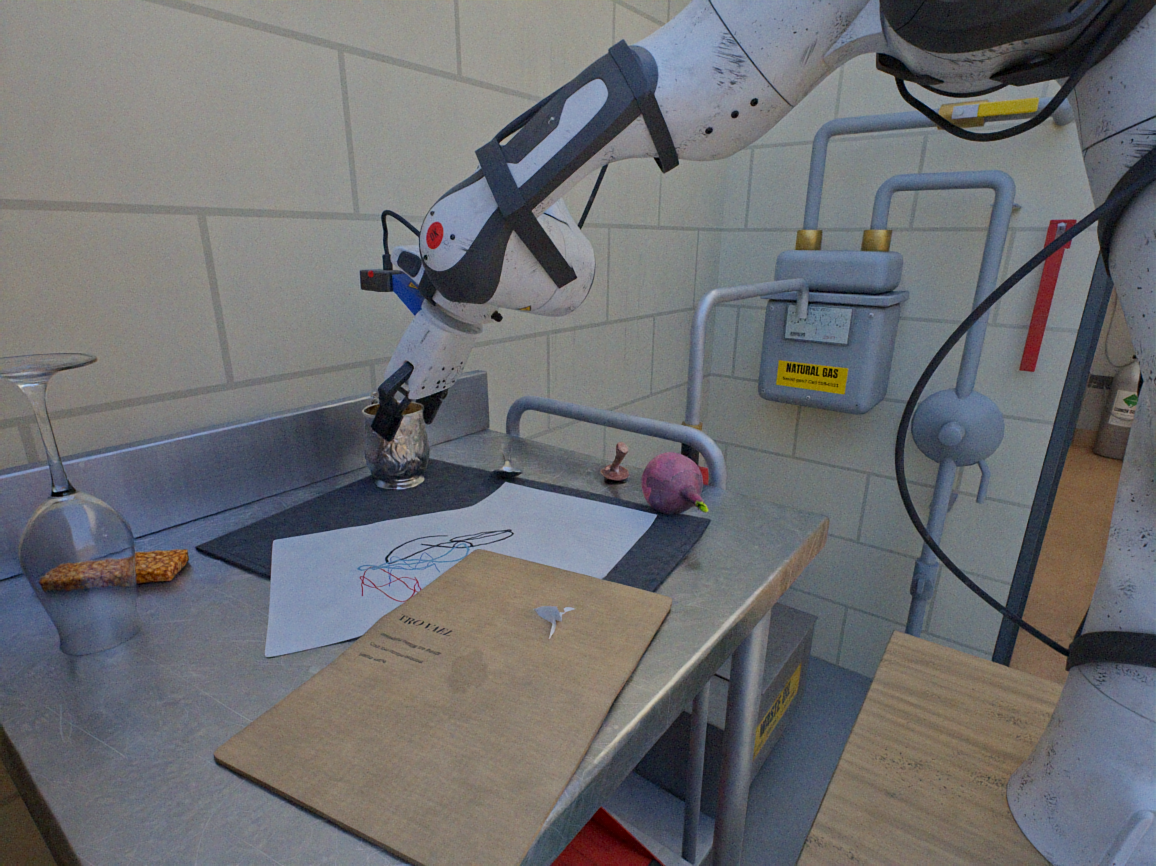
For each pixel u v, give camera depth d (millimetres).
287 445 791
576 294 619
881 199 1349
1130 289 377
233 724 419
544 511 738
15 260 594
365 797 361
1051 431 1387
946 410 1364
